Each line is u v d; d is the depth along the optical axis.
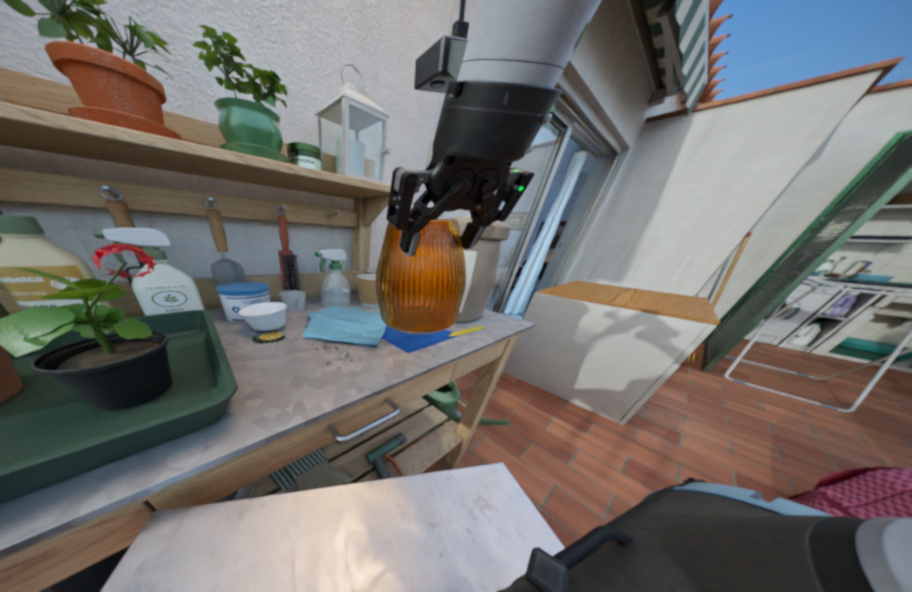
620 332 1.082
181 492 0.226
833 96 1.270
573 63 1.026
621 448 1.034
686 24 0.992
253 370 0.331
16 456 0.192
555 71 0.135
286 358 0.367
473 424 0.767
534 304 1.333
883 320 2.163
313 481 0.632
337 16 0.517
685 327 0.930
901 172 1.209
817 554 0.056
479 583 0.168
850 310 2.047
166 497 0.218
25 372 0.297
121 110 0.314
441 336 0.478
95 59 0.280
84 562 0.201
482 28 0.127
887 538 0.052
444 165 0.182
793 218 1.803
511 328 0.546
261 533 0.189
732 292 2.093
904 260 2.041
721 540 0.069
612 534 0.082
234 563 0.171
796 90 1.338
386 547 0.185
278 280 0.643
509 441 1.041
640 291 1.414
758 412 1.318
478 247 0.474
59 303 0.347
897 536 0.052
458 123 0.157
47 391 0.266
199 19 0.415
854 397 1.509
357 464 0.706
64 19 0.297
